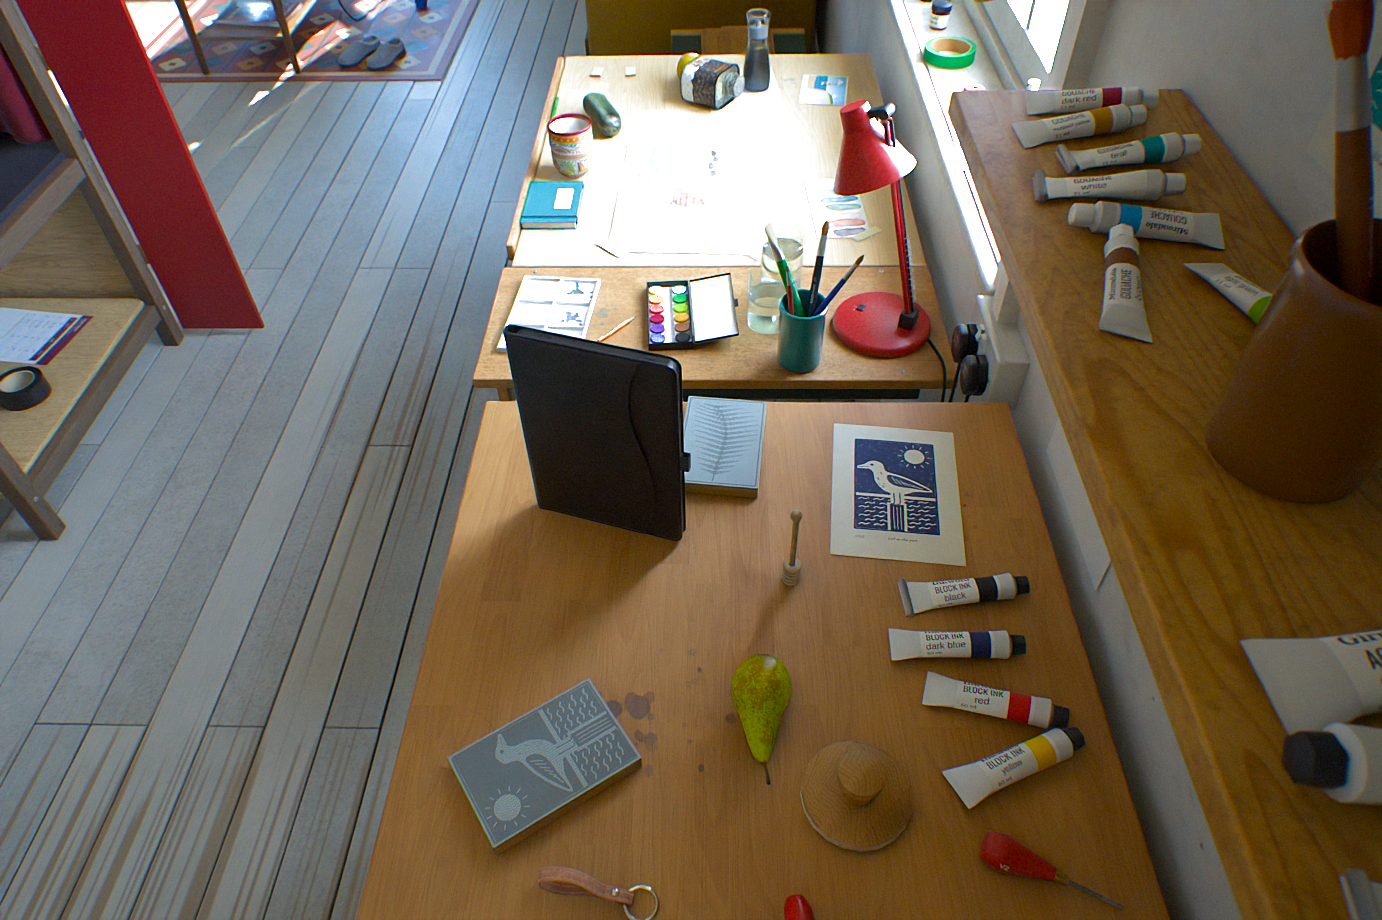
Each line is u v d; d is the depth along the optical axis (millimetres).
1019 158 729
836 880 800
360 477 2374
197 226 2507
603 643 968
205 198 2445
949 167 1523
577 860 815
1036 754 848
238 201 3315
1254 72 703
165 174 2397
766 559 1039
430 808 850
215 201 3317
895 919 777
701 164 1919
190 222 2498
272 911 1650
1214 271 605
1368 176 421
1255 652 412
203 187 2429
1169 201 682
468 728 904
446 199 3296
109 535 2257
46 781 1826
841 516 1079
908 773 864
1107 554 957
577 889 791
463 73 4006
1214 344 569
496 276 2968
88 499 2340
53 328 2556
